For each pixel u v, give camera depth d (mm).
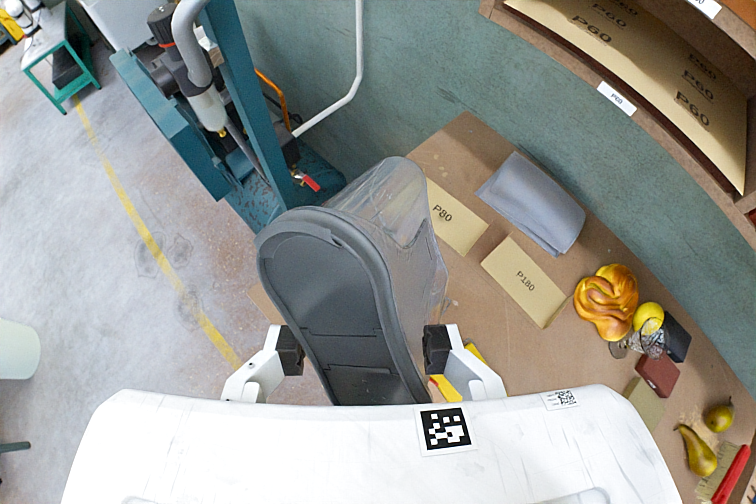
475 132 687
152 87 735
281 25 964
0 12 1804
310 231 96
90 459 70
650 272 599
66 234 1426
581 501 74
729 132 216
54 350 1209
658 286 589
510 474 81
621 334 517
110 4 970
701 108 221
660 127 223
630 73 222
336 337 127
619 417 93
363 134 1143
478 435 92
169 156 1620
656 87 220
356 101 1016
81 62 1551
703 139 204
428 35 619
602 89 243
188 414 91
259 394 111
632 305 523
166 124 688
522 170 591
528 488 77
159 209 1506
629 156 483
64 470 1013
